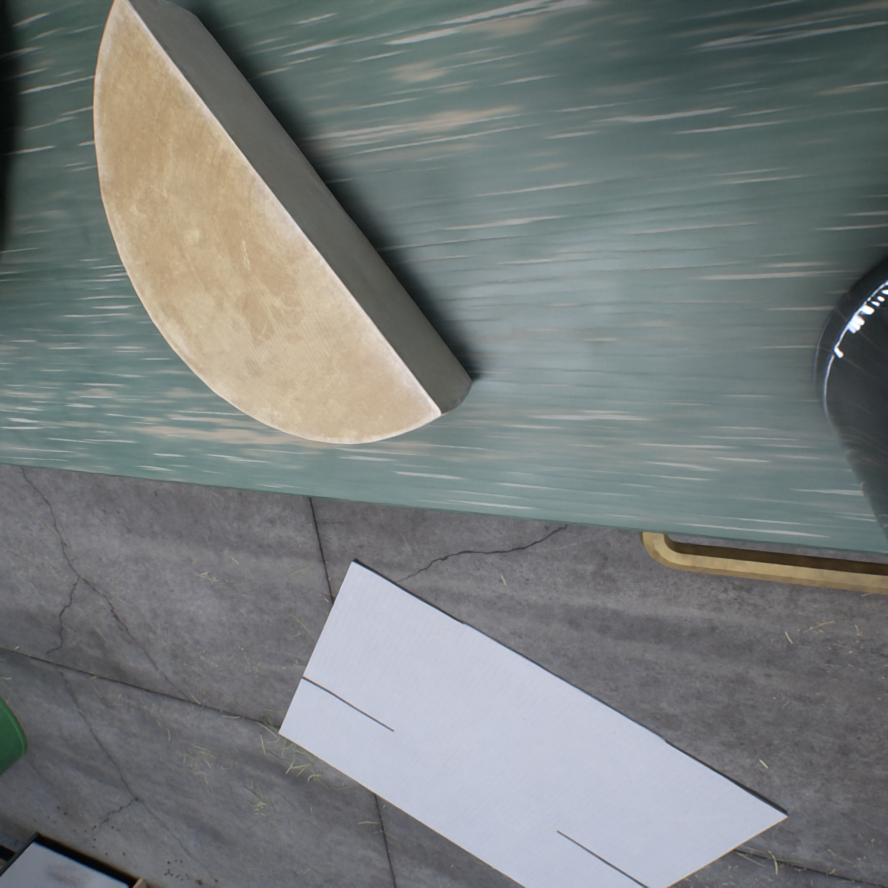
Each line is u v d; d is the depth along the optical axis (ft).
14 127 0.631
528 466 0.594
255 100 0.510
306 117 0.516
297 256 0.472
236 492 3.374
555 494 0.597
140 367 0.724
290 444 0.693
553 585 2.871
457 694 3.448
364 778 4.215
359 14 0.465
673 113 0.422
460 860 4.295
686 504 0.552
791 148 0.407
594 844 3.623
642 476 0.555
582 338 0.518
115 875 7.322
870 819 2.825
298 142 0.529
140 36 0.443
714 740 2.948
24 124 0.625
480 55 0.449
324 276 0.471
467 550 2.963
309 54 0.492
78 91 0.584
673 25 0.400
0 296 0.757
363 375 0.501
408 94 0.479
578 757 3.326
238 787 5.026
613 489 0.572
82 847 7.287
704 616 2.649
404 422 0.507
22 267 0.720
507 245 0.505
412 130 0.490
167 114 0.462
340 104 0.501
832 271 0.430
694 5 0.392
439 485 0.643
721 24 0.391
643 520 0.575
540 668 3.123
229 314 0.524
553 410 0.557
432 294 0.549
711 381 0.495
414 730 3.751
